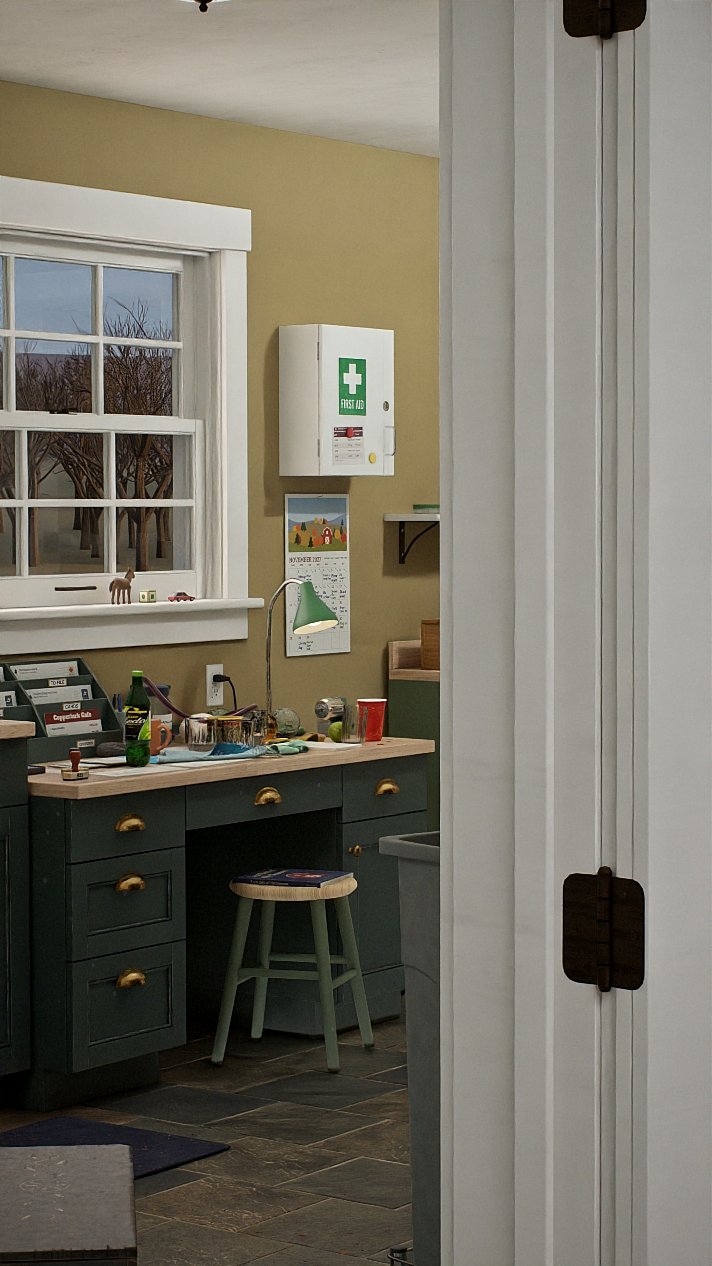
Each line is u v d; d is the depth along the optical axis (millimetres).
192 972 7148
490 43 2166
